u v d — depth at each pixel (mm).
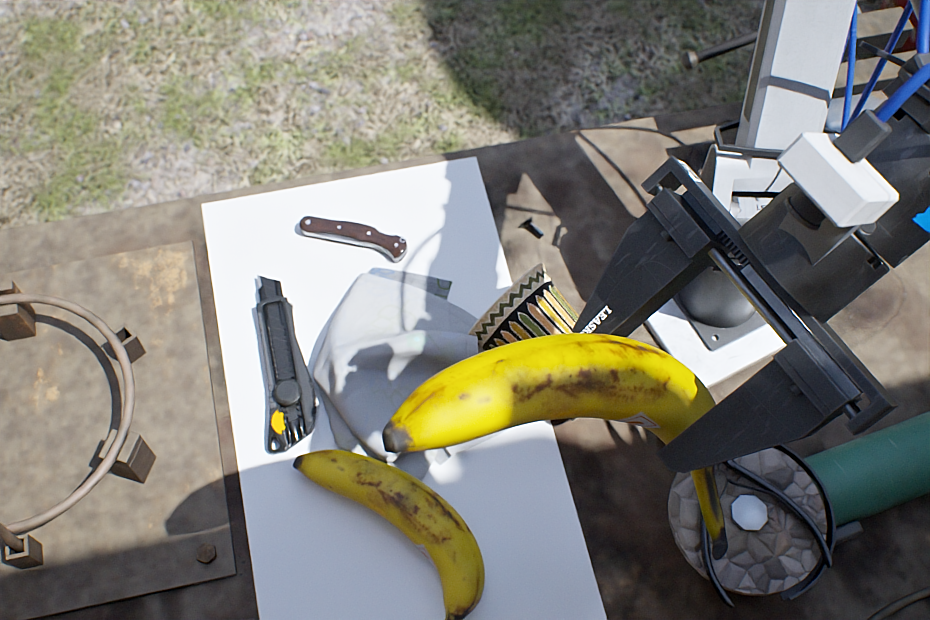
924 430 797
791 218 438
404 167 959
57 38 2080
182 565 785
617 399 469
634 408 476
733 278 473
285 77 2062
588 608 783
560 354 459
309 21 2132
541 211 942
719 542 506
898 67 848
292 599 781
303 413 834
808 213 396
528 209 942
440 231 928
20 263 905
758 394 459
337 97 2046
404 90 2058
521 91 2053
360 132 2010
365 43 2098
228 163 1971
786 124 726
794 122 725
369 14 2144
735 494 755
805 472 765
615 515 817
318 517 809
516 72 2085
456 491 821
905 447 787
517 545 803
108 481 813
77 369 855
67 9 2130
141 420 836
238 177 1957
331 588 785
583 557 800
